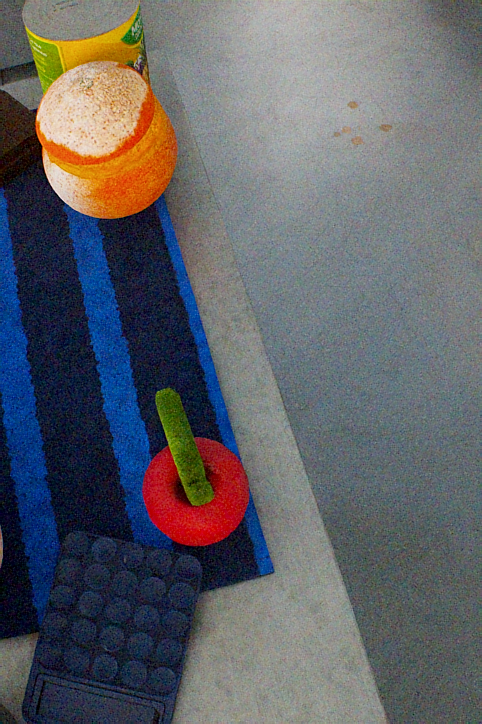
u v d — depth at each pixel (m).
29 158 0.511
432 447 1.368
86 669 0.356
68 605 0.367
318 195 1.654
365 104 1.792
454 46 1.903
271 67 1.862
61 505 0.400
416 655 1.191
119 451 0.415
